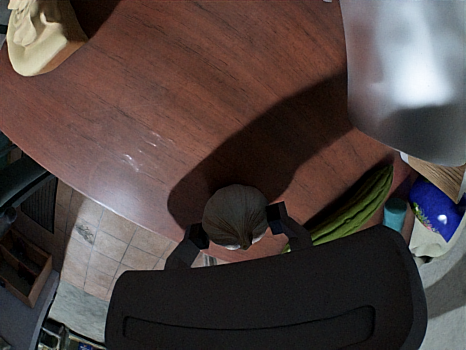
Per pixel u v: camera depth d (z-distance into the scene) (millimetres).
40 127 102
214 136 139
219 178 154
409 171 208
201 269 102
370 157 177
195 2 91
